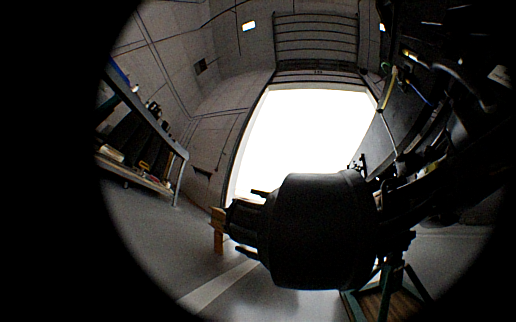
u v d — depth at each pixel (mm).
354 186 209
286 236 129
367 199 171
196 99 3835
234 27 3105
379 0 133
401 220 138
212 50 3711
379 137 542
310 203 186
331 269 78
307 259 96
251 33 3723
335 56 4571
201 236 374
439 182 79
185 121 3217
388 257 141
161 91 1317
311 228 142
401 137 348
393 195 235
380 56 4295
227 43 3831
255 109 3325
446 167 70
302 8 2772
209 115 3438
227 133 2794
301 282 63
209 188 1800
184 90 2750
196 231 394
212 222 452
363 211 150
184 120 3136
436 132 526
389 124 441
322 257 98
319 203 186
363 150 761
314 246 115
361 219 137
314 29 3540
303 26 3428
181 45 1357
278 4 2468
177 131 2674
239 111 3331
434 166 189
